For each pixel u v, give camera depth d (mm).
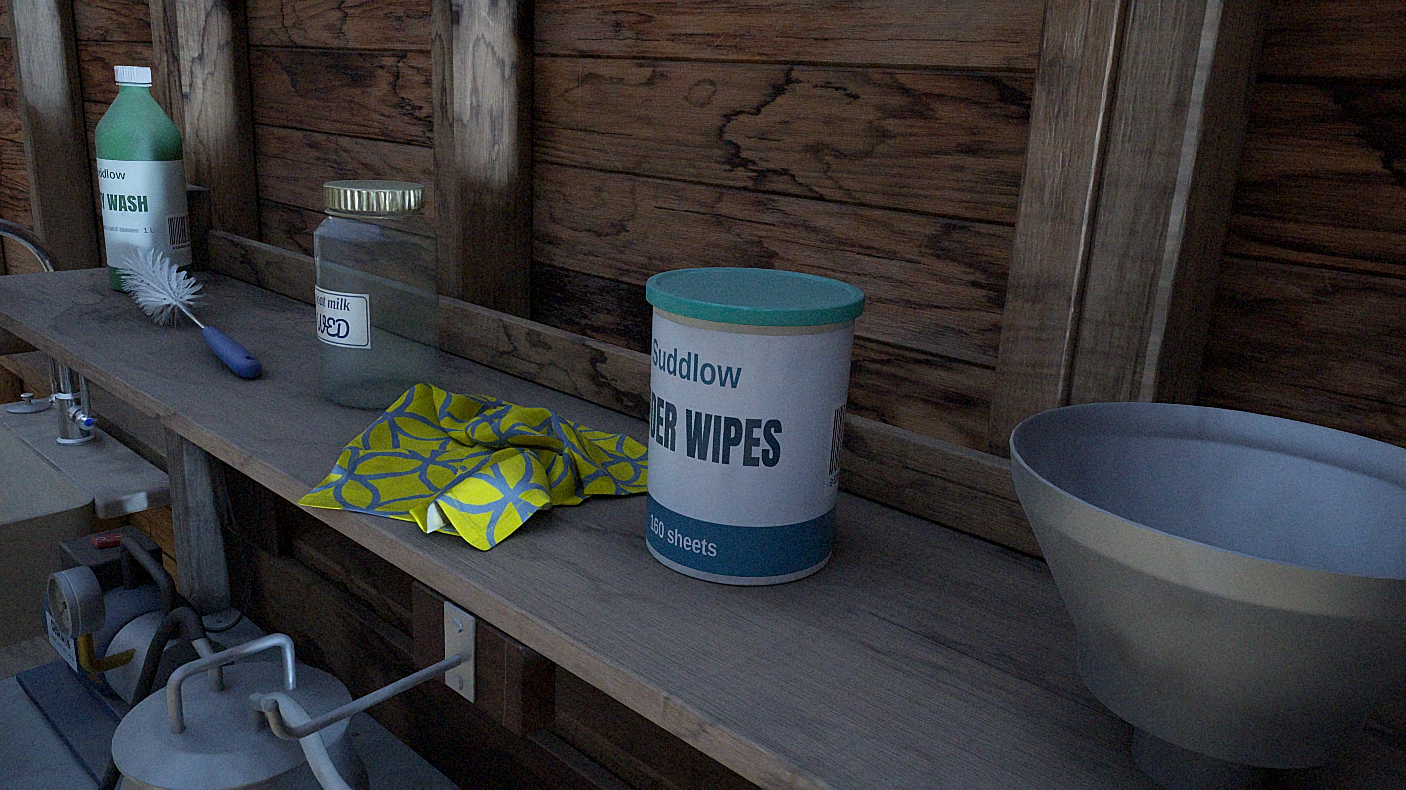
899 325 770
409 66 1134
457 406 765
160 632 898
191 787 760
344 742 866
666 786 901
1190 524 463
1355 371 577
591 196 973
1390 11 539
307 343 992
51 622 1170
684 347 532
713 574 555
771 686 464
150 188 1131
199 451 1354
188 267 1189
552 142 997
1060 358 596
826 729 434
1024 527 606
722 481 539
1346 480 441
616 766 944
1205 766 398
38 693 1176
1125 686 386
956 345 741
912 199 745
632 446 751
